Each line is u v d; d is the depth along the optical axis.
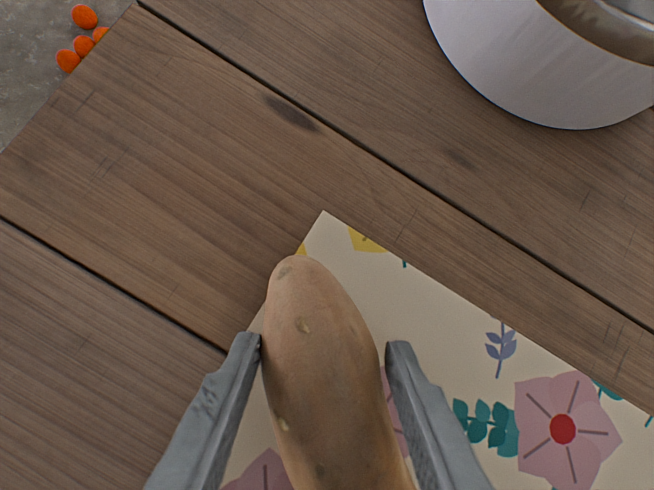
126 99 0.198
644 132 0.243
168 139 0.198
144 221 0.191
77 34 1.060
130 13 0.206
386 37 0.226
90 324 0.180
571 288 0.219
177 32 0.208
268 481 0.178
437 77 0.227
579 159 0.233
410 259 0.208
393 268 0.202
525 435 0.199
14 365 0.173
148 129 0.198
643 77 0.174
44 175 0.187
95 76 0.198
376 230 0.207
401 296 0.201
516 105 0.218
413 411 0.115
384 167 0.213
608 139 0.238
